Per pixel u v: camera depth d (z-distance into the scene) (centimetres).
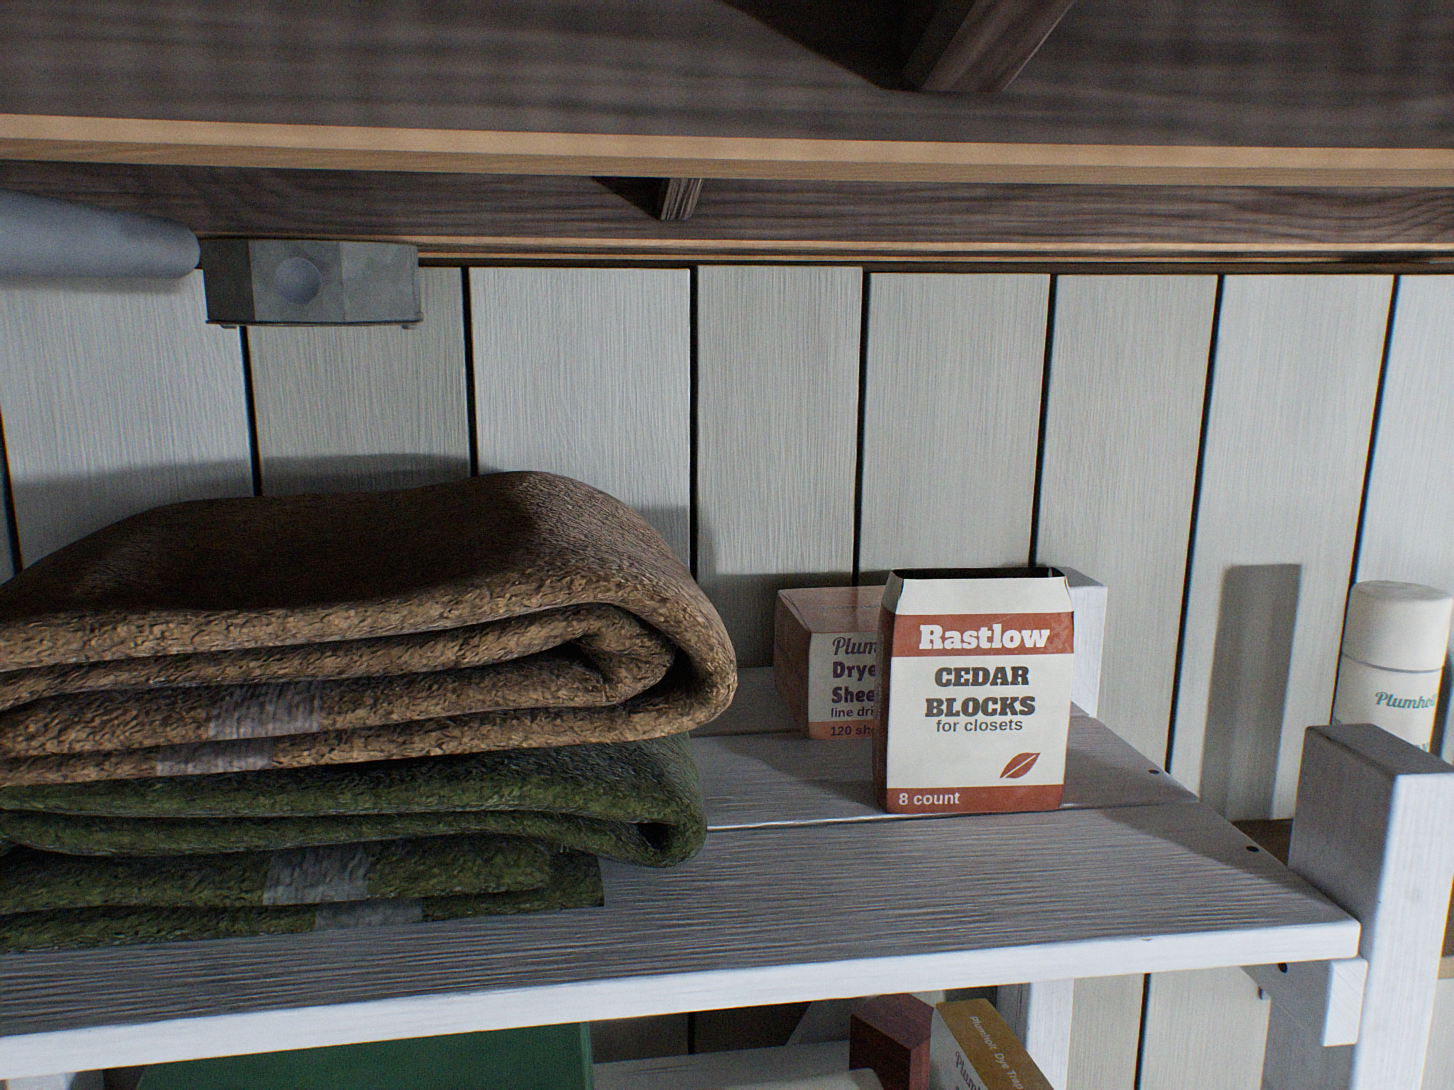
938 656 62.0
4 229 22.2
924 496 90.1
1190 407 91.7
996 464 90.3
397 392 82.2
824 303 85.3
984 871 58.1
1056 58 19.3
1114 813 64.6
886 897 55.5
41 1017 46.6
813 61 18.8
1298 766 101.0
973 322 87.4
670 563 64.6
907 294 86.1
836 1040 98.2
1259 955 53.5
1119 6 19.3
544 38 18.1
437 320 81.5
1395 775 52.4
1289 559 96.2
